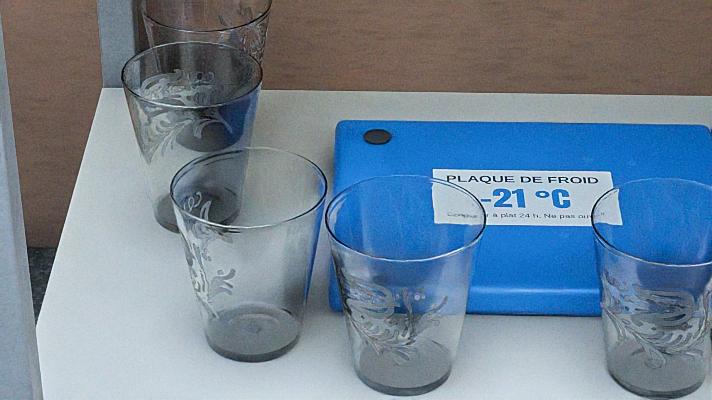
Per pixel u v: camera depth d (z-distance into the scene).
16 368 1.224
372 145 1.622
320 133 1.699
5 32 1.830
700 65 1.841
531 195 1.551
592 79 1.852
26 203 1.944
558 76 1.850
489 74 1.850
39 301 1.888
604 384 1.376
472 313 1.446
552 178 1.575
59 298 1.466
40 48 1.839
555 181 1.571
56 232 1.964
